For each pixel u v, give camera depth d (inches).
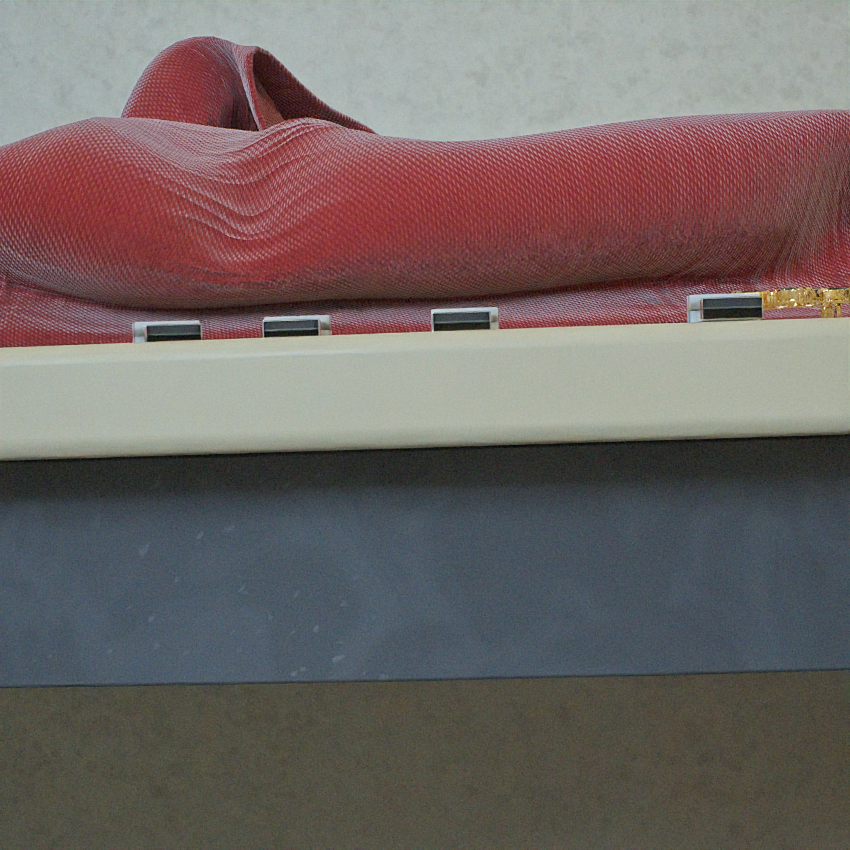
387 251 20.31
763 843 39.85
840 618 17.61
